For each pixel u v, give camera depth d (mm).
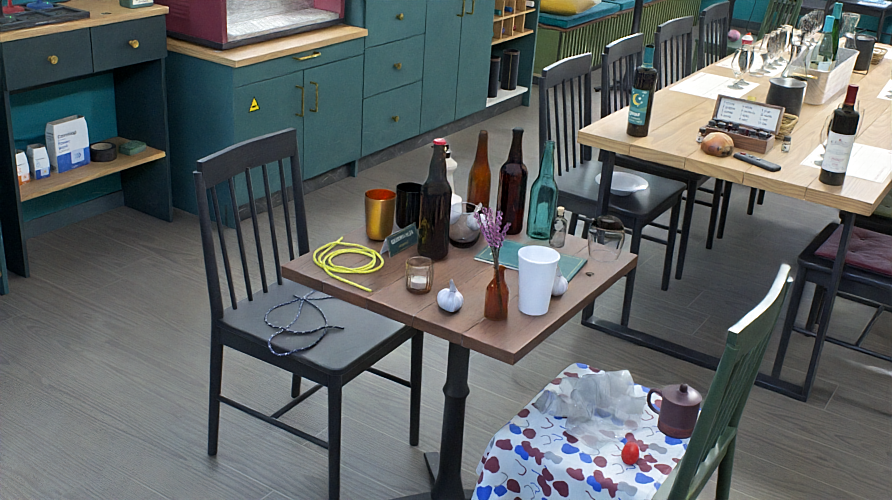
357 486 2781
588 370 2539
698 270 4228
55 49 3574
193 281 3834
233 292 2693
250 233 4271
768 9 5901
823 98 3847
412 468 2870
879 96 4035
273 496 2719
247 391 3174
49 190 3751
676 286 4073
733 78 4149
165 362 3297
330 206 4600
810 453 3068
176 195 4438
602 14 6934
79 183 3859
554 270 2138
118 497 2673
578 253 2484
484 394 3248
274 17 4445
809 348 3673
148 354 3335
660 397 2445
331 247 2412
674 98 3805
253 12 4370
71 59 3642
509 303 2216
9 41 3415
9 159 3580
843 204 2951
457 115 5580
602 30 7038
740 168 3110
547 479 2195
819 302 3687
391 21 4814
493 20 5621
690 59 4777
